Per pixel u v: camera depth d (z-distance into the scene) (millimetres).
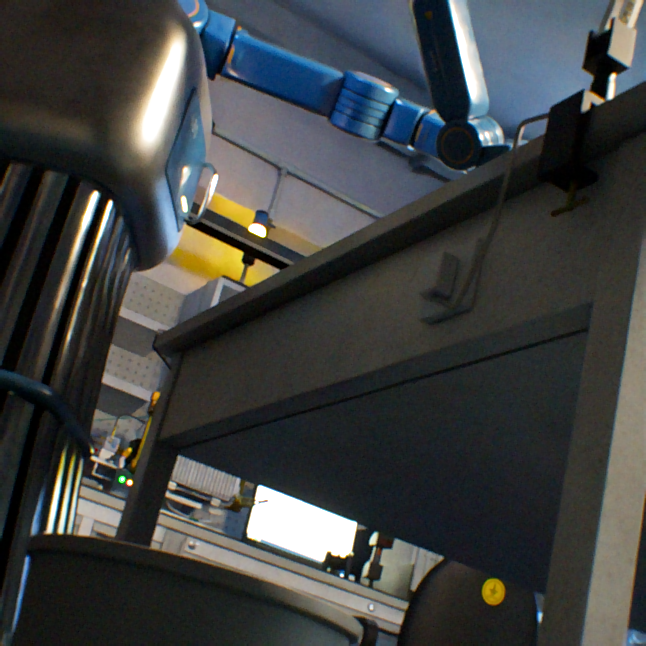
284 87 1770
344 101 1771
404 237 1375
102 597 729
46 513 1233
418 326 1286
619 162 1071
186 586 723
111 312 1434
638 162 1045
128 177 1331
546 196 1165
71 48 1333
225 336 1812
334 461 1745
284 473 1890
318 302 1552
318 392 1457
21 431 1202
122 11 1355
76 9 1348
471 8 4473
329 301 1522
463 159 1448
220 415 1693
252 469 1918
